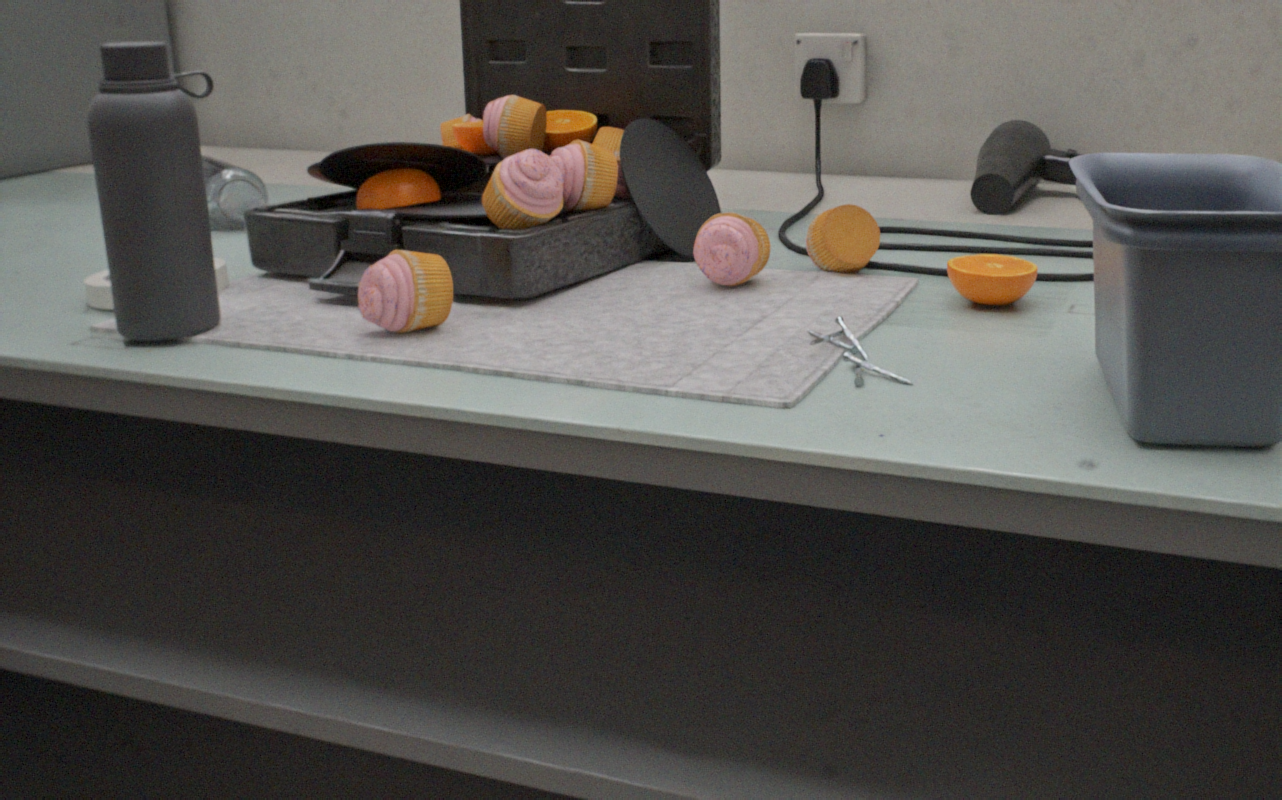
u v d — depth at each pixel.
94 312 1.029
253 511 1.282
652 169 1.183
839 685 0.963
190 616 1.076
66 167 1.782
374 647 1.024
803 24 1.624
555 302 1.028
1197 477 0.679
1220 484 0.670
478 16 1.356
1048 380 0.838
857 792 0.839
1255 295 0.681
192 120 0.928
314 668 0.994
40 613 1.084
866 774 0.857
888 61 1.598
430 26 1.804
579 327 0.957
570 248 1.052
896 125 1.614
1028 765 0.865
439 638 1.036
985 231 1.297
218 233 1.329
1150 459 0.704
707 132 1.257
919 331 0.951
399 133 1.862
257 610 1.085
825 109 1.640
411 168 1.133
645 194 1.155
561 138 1.265
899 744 0.890
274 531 1.236
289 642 1.033
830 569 1.146
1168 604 1.078
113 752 1.371
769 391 0.810
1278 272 0.675
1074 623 1.049
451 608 1.084
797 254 1.205
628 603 1.089
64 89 1.765
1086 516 0.689
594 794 0.864
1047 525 0.697
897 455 0.714
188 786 1.312
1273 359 0.692
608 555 1.178
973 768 0.862
